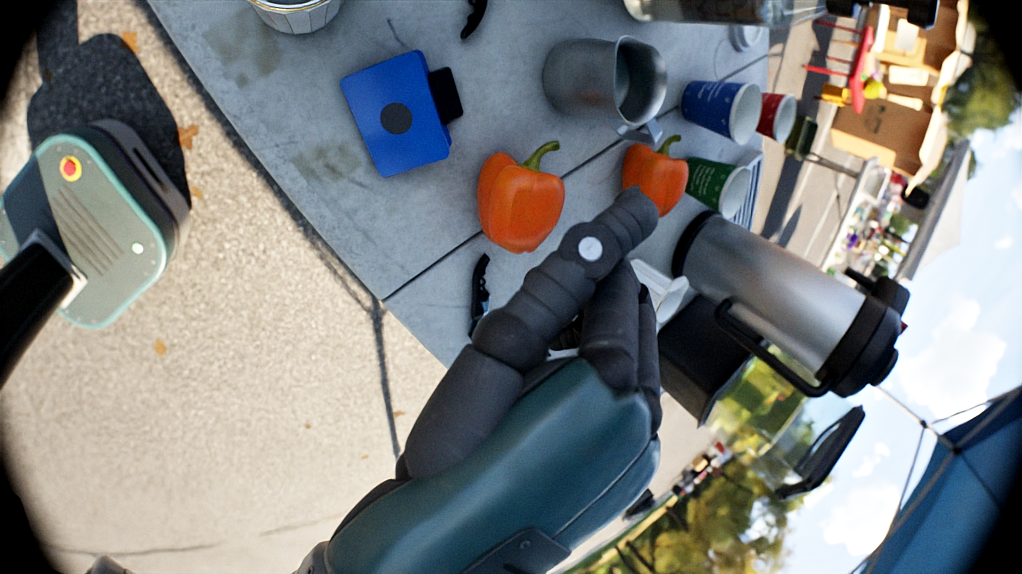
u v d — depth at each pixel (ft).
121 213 1.422
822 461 1.400
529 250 1.012
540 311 0.291
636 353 0.299
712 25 1.139
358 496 5.680
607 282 0.346
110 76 1.346
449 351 1.356
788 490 1.615
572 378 0.258
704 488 141.761
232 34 0.497
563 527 0.248
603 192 1.334
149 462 2.934
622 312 0.308
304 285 3.224
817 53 6.232
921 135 6.486
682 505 137.791
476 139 0.952
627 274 0.354
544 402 0.252
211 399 3.159
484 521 0.221
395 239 0.988
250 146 0.654
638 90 0.896
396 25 0.674
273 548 5.267
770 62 5.308
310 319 3.448
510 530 0.224
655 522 131.572
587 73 0.793
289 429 4.023
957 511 2.348
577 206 1.301
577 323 0.519
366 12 0.623
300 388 3.809
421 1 0.667
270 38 0.548
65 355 1.862
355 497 5.650
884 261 144.690
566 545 0.262
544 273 0.303
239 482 3.970
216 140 2.121
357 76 0.666
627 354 0.282
